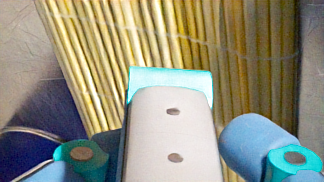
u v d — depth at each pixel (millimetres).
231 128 157
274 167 142
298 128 262
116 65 269
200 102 95
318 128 257
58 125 351
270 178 144
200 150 82
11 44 308
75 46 271
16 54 313
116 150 141
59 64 288
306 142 267
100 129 315
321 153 269
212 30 227
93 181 136
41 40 294
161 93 96
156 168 77
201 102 95
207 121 90
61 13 257
